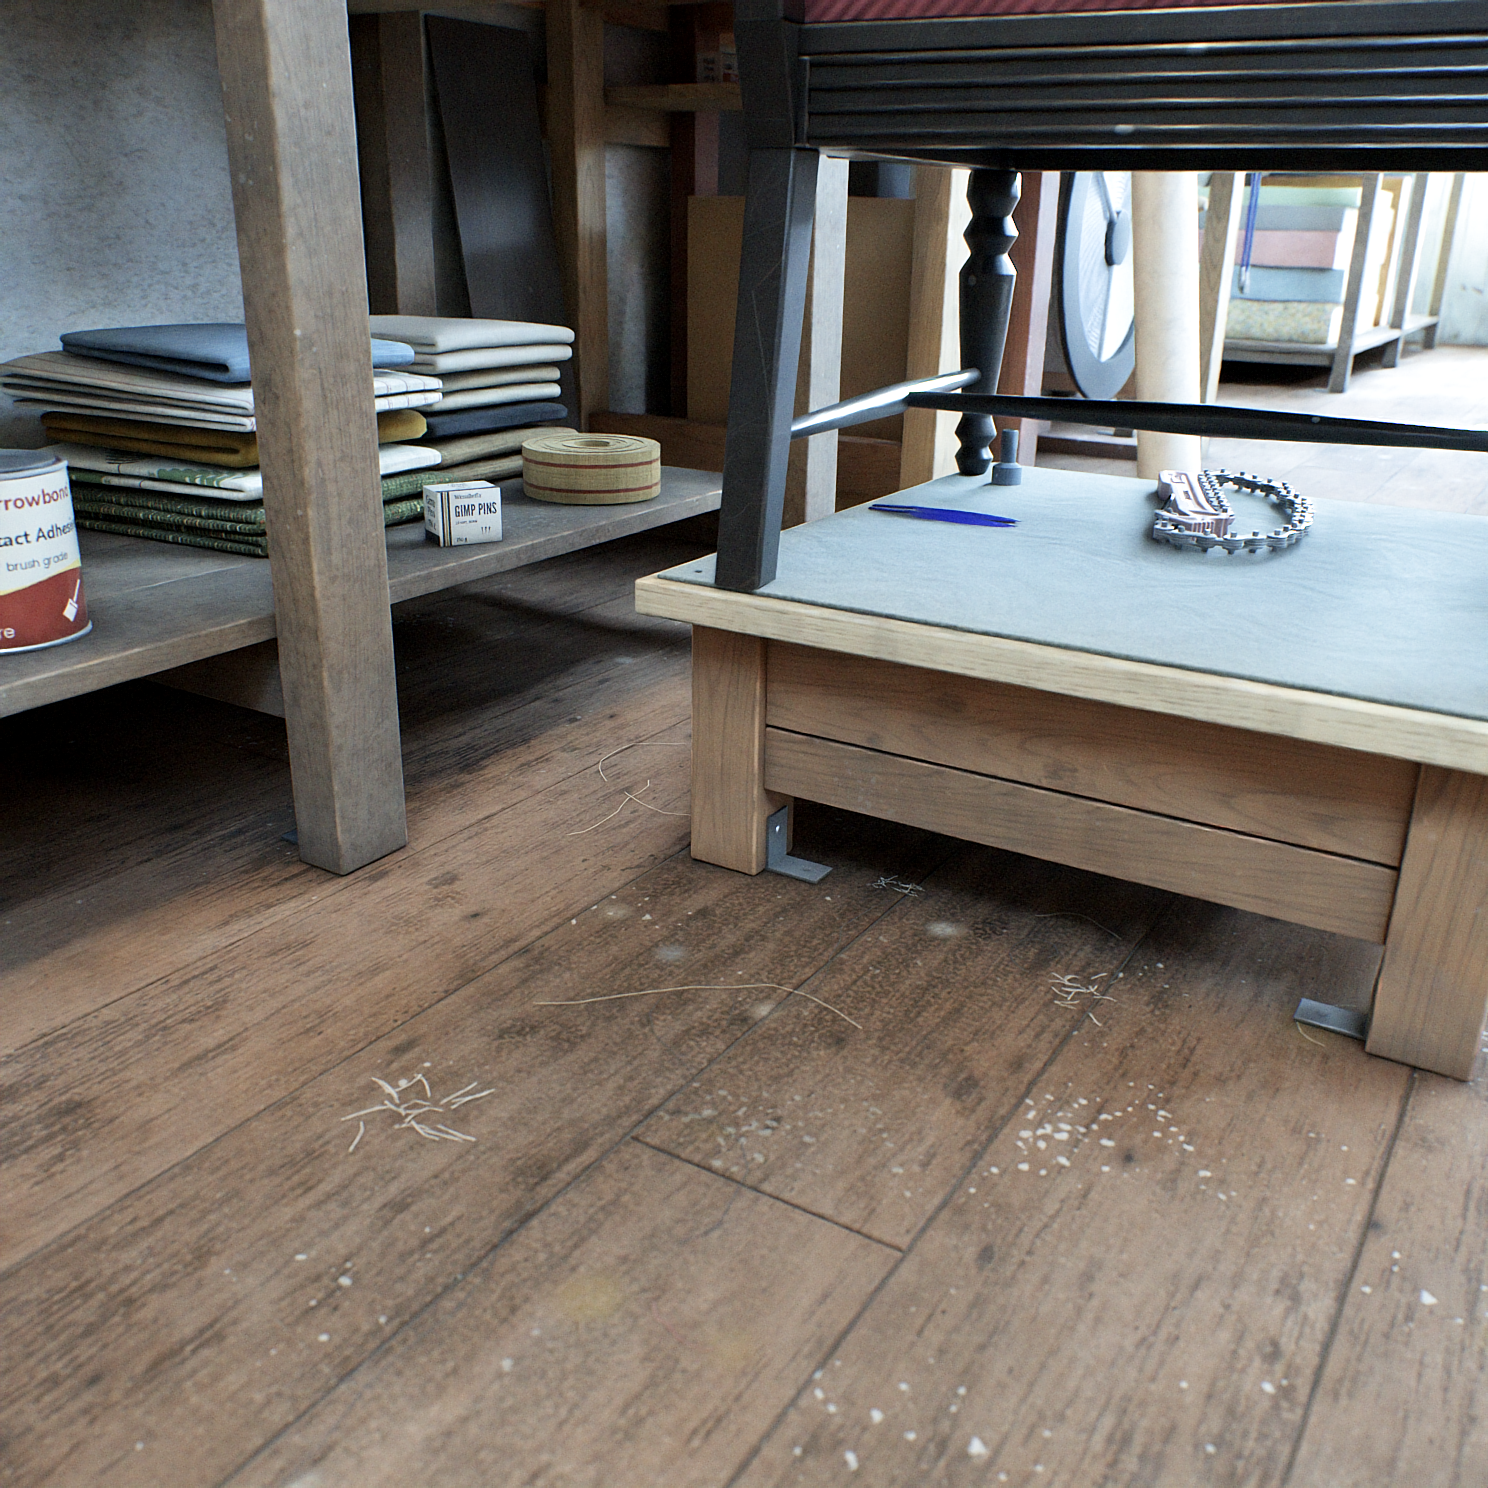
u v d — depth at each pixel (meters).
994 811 0.969
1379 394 4.218
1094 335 2.668
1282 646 0.877
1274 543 1.119
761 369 0.958
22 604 0.921
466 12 1.889
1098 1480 0.573
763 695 1.041
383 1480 0.568
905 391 1.199
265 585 1.105
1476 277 6.004
